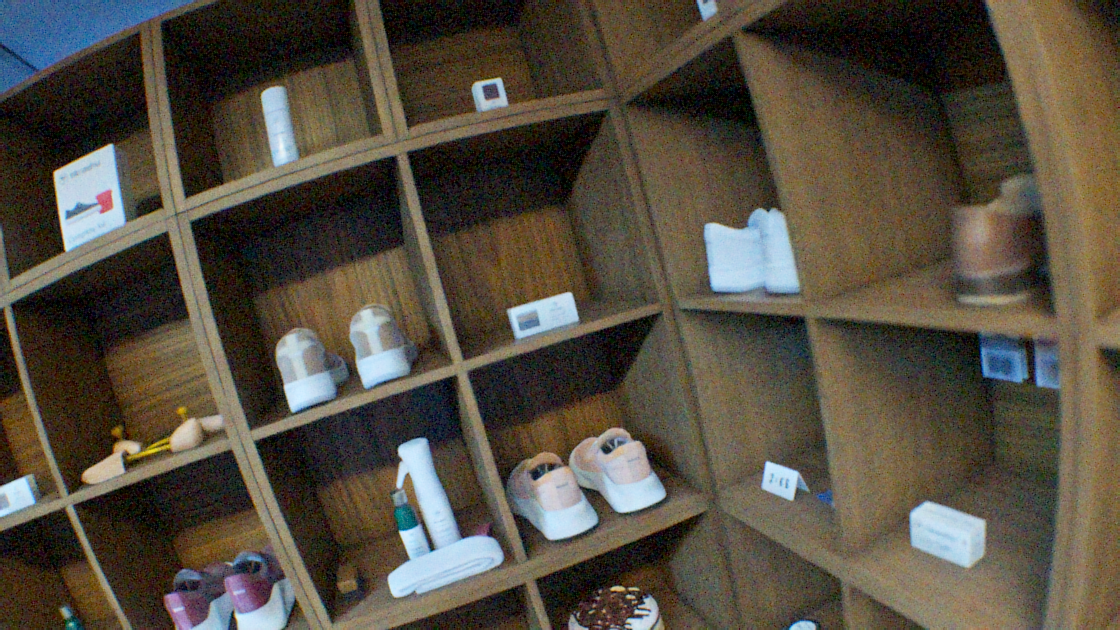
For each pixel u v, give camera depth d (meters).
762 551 1.127
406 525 1.064
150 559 0.979
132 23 0.959
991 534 0.682
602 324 0.992
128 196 0.816
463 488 1.303
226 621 0.957
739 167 1.009
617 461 1.071
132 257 0.820
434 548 1.135
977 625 0.542
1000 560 0.626
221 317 0.850
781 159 0.649
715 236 0.891
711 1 0.792
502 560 1.012
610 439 1.158
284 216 1.033
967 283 0.478
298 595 0.891
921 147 0.716
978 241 0.459
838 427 0.720
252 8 0.799
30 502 0.772
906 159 0.709
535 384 1.322
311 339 0.890
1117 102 0.344
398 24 1.102
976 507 0.755
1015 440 0.793
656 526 1.068
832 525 0.849
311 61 1.081
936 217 0.737
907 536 0.755
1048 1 0.303
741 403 1.066
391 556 1.140
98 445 0.909
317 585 0.922
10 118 0.677
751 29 0.618
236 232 1.002
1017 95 0.340
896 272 0.722
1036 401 0.737
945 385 0.777
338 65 1.101
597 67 0.930
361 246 1.174
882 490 0.761
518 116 0.904
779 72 0.636
